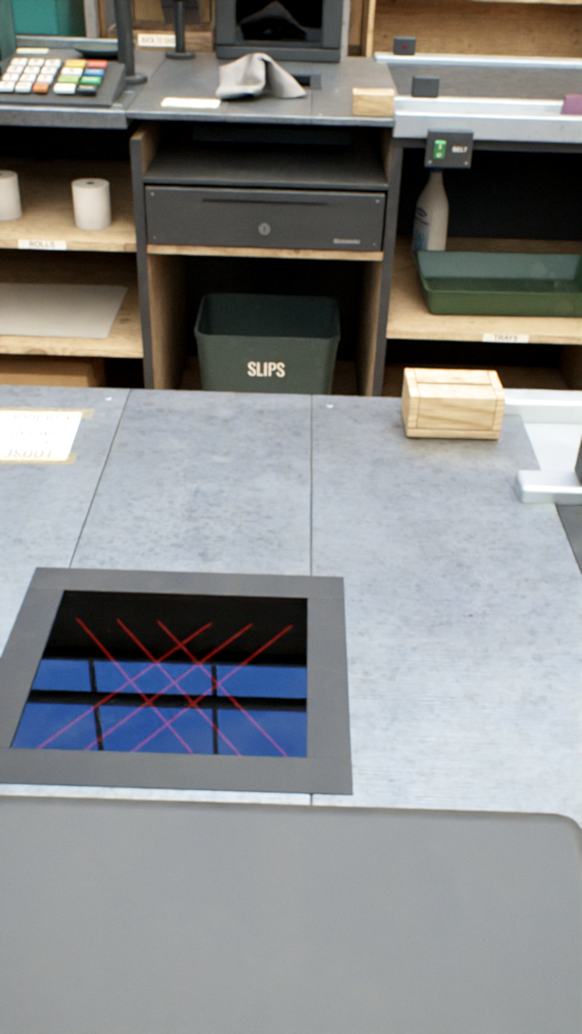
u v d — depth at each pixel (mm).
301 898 226
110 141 2340
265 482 692
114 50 2129
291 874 232
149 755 477
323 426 764
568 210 2409
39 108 1711
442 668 536
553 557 625
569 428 784
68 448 724
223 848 237
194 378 2533
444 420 743
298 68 2115
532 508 673
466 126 1712
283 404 793
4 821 242
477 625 567
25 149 2354
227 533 638
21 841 238
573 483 679
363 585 596
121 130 2325
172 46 3459
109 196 1919
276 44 2163
